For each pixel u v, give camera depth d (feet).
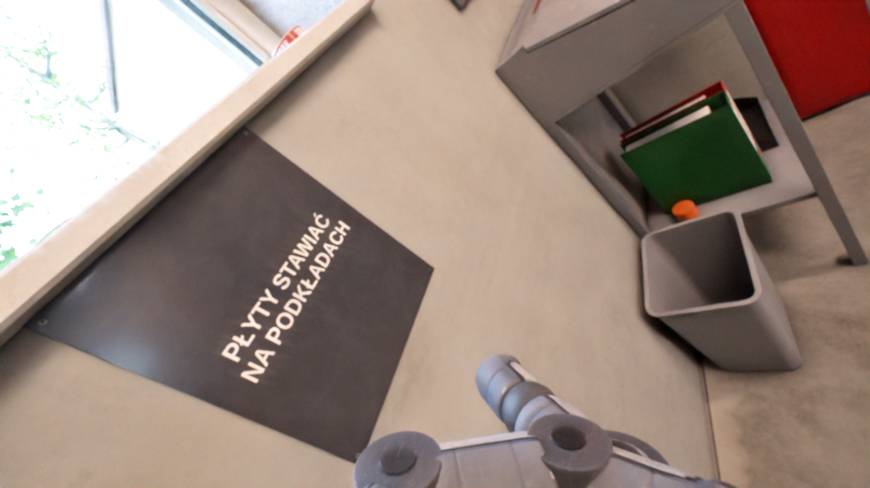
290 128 1.616
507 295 2.205
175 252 1.187
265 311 1.303
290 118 1.632
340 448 1.316
